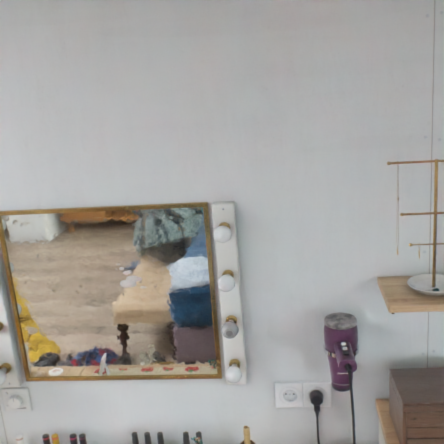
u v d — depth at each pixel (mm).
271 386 1780
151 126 1594
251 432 1829
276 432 1822
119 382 1819
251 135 1578
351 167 1580
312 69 1519
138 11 1515
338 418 1791
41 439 1900
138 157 1620
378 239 1628
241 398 1799
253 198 1625
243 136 1581
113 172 1637
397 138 1549
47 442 1831
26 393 1846
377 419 1781
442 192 1578
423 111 1525
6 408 1868
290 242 1651
